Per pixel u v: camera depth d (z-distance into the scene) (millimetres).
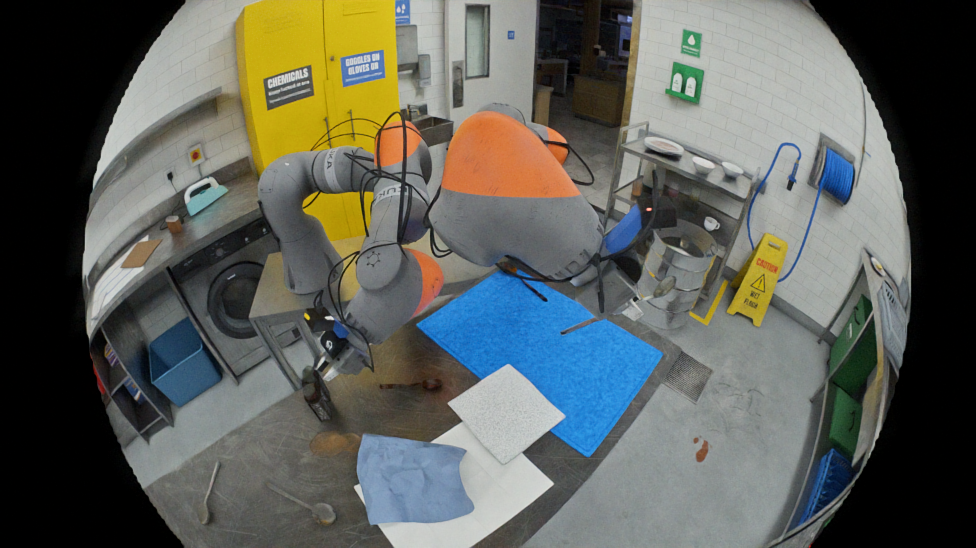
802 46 1125
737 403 1580
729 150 1998
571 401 691
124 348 978
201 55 1073
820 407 1423
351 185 890
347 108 1616
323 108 1516
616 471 1367
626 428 639
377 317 613
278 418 618
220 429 1352
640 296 1992
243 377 1646
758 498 1106
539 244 375
